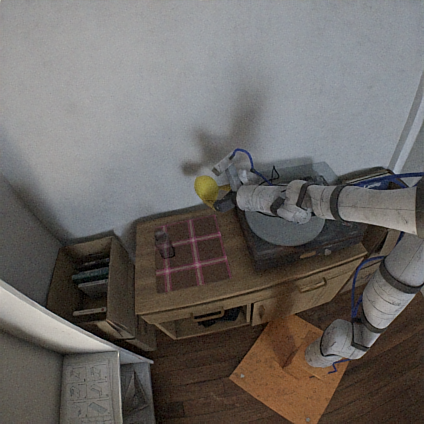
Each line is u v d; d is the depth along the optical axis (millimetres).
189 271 787
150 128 738
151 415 815
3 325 475
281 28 585
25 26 412
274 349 1071
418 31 613
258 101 751
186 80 653
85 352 744
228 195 669
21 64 475
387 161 1113
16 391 453
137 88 634
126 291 926
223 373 1017
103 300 1031
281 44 621
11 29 402
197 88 679
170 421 851
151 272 799
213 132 803
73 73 547
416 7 544
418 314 1058
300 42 623
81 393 634
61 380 669
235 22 555
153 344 1094
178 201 998
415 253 320
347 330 472
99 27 483
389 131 961
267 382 955
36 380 551
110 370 706
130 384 911
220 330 1068
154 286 758
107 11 460
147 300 722
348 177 1132
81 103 616
